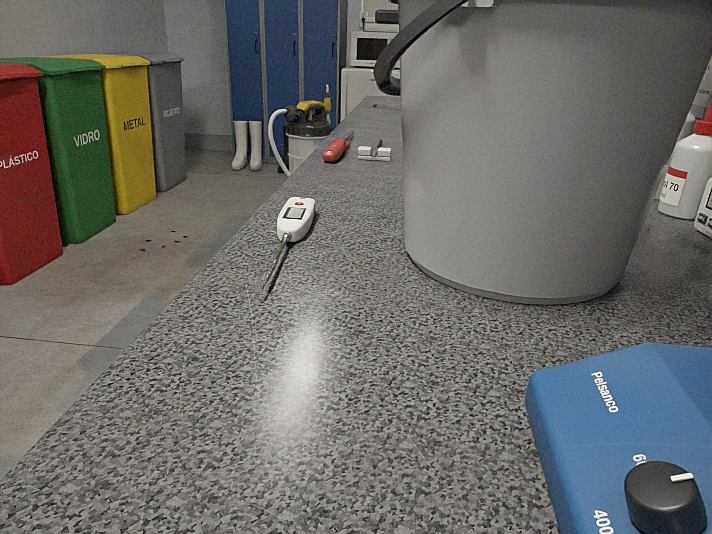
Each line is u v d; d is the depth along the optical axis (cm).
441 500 25.4
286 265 50.2
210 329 39.1
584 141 36.9
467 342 38.6
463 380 34.3
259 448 28.1
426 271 49.3
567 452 24.2
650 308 44.5
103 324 207.9
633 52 34.1
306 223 56.9
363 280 47.7
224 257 51.4
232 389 32.7
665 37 34.0
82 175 276.6
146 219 322.1
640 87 35.4
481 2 34.3
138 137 329.1
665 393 24.9
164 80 354.4
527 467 27.5
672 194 67.5
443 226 44.6
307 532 23.5
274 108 443.8
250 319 40.6
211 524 23.7
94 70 276.2
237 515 24.2
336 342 38.0
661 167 41.3
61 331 202.2
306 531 23.6
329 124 304.8
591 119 36.2
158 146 360.1
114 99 299.1
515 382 34.3
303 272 48.8
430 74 40.3
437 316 42.0
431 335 39.3
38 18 313.0
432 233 46.0
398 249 54.9
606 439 24.0
